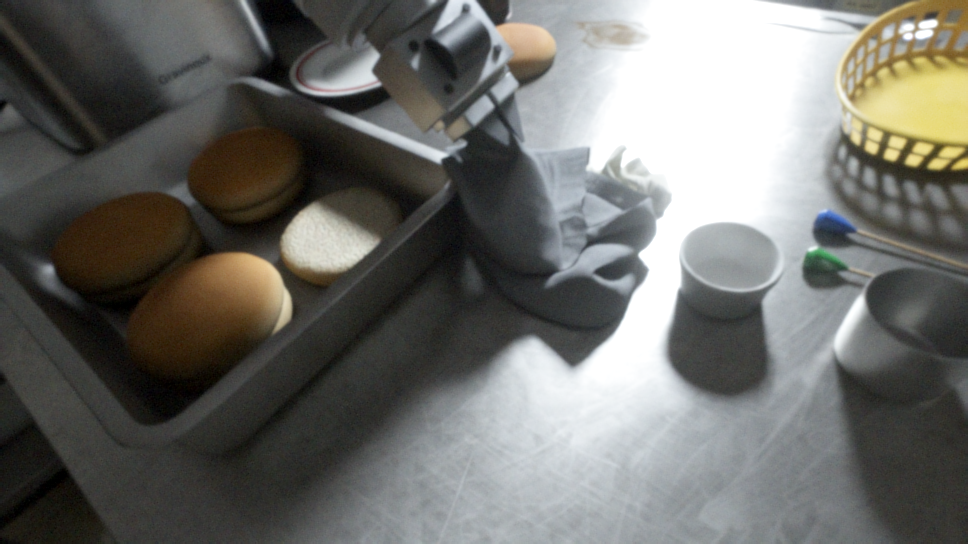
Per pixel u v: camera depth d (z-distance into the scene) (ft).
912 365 0.855
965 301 0.914
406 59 0.978
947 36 1.685
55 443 1.116
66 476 4.335
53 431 1.137
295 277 1.342
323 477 0.988
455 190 1.166
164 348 1.044
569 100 1.734
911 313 1.000
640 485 0.904
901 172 1.318
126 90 1.748
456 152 1.423
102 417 0.889
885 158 1.325
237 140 1.480
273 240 1.450
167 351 1.041
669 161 1.463
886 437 0.906
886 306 1.011
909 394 0.911
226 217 1.460
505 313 1.187
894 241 1.179
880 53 1.677
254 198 1.423
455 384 1.083
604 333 1.118
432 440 1.008
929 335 0.996
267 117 1.714
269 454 1.033
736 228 1.127
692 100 1.644
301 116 1.553
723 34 1.891
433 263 1.320
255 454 1.037
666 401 0.999
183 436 0.916
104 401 0.910
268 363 0.982
